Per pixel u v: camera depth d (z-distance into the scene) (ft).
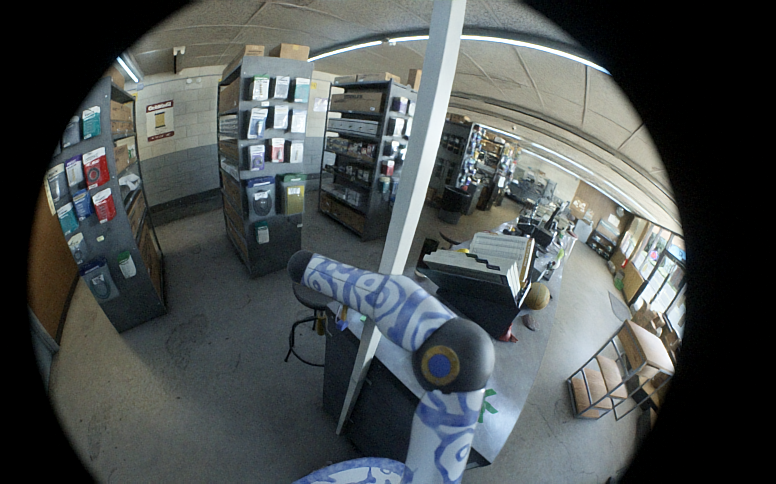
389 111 6.894
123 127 3.054
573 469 2.972
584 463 2.987
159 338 4.969
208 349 5.165
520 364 2.198
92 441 1.982
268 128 4.919
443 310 0.809
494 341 2.443
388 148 7.779
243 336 5.725
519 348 2.395
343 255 9.452
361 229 10.429
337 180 11.929
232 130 5.319
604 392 4.088
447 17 0.472
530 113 7.212
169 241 8.711
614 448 2.924
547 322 2.856
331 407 4.157
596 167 9.601
